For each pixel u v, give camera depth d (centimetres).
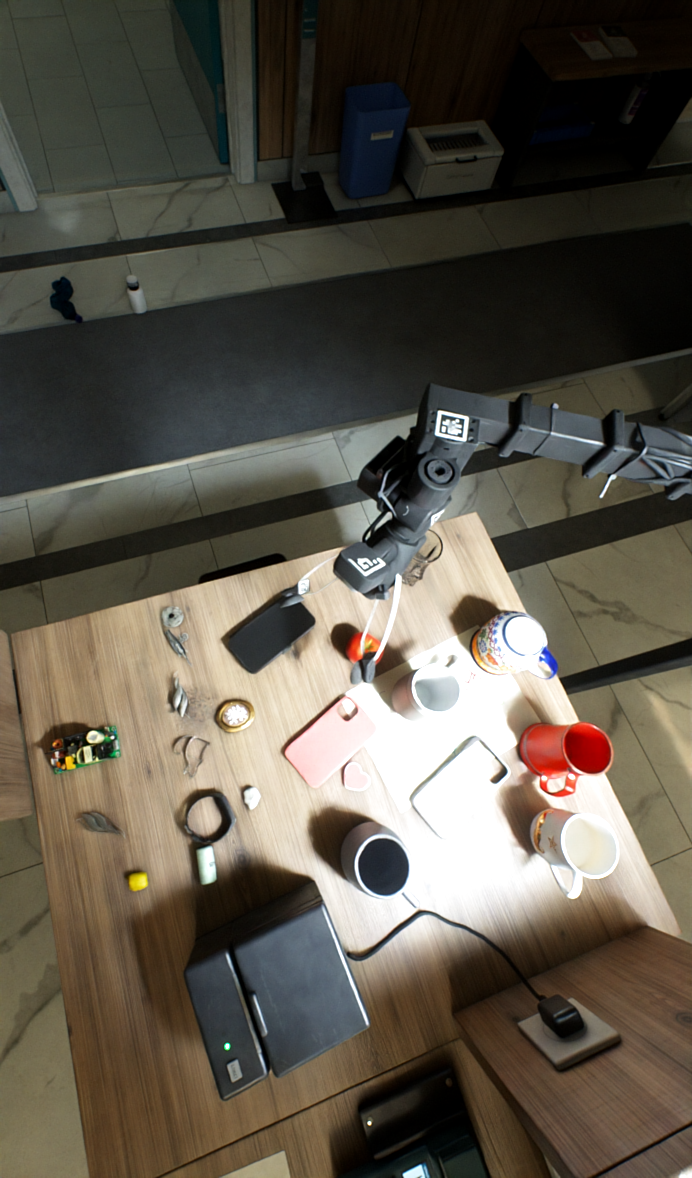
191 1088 60.6
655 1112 42.3
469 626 83.8
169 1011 63.0
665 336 215.9
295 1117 60.5
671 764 153.3
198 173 229.3
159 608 80.8
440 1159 55.5
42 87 241.9
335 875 69.6
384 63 204.1
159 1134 59.0
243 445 180.2
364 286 212.2
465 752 75.3
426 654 81.5
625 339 213.4
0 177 200.1
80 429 177.5
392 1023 64.4
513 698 80.2
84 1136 58.4
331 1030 52.8
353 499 176.7
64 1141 113.5
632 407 201.2
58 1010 121.4
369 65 203.2
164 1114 59.6
